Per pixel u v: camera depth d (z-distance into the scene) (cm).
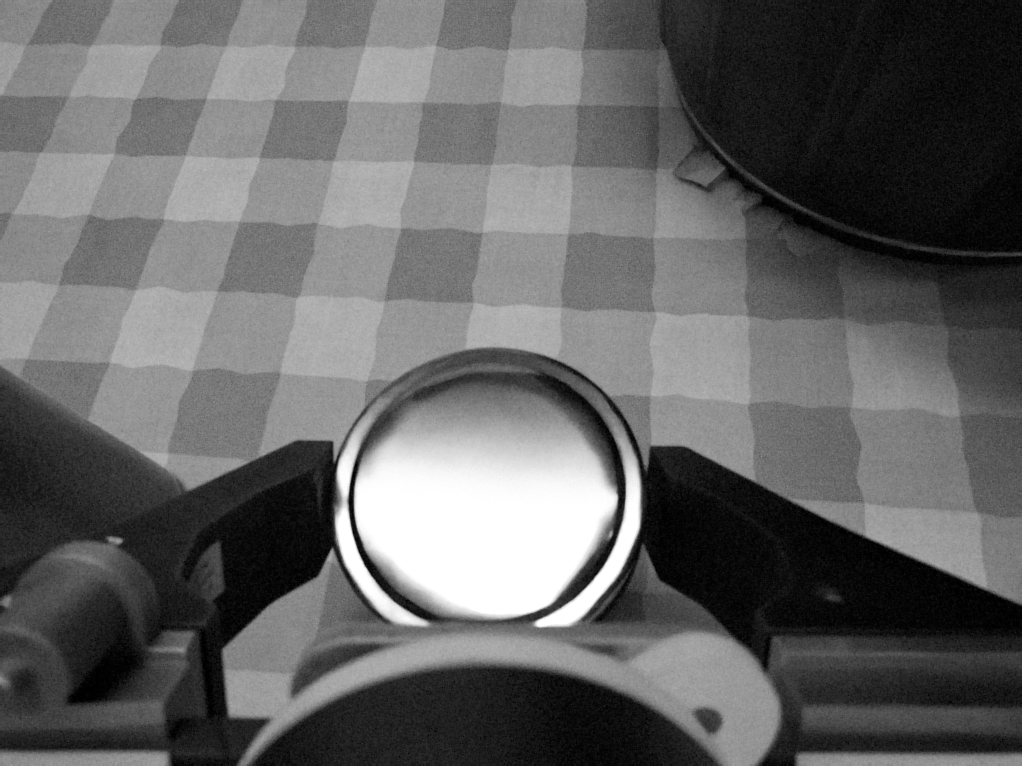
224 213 30.7
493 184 30.3
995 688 9.0
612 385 26.0
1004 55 17.3
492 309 27.7
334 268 29.1
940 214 23.3
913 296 26.7
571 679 6.3
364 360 27.2
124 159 32.4
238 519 13.2
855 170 23.1
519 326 27.3
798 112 22.6
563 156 30.6
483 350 17.2
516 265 28.5
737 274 27.6
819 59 20.4
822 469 24.2
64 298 29.4
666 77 32.1
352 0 35.7
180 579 10.6
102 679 8.7
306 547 15.2
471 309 27.8
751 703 7.2
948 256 26.0
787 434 24.8
